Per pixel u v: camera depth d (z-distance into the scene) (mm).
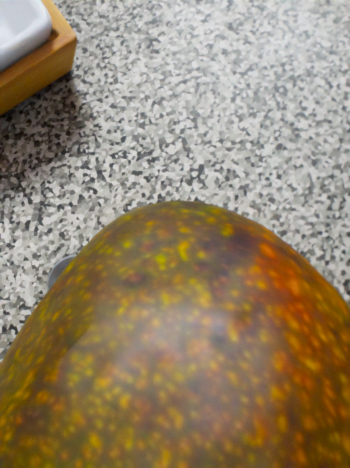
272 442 84
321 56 368
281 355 92
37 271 378
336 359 94
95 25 422
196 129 377
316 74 365
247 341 94
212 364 92
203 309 98
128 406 90
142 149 383
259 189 354
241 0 396
